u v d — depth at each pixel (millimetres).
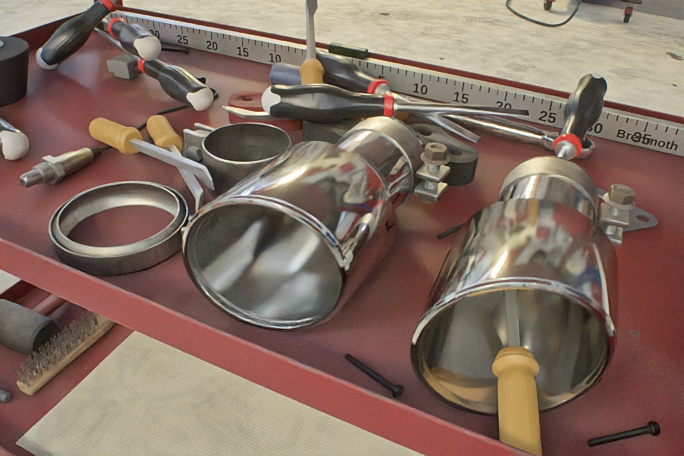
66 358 787
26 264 401
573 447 318
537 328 384
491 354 367
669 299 422
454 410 336
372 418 317
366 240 358
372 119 461
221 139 529
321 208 337
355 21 2728
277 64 695
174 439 703
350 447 706
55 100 665
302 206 331
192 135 516
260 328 384
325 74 635
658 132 607
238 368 349
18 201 493
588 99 562
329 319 393
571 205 373
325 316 365
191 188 474
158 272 425
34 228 463
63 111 641
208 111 653
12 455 646
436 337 340
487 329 382
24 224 467
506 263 292
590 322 355
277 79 693
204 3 2895
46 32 807
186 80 644
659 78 2291
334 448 704
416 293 418
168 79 652
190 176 484
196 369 795
